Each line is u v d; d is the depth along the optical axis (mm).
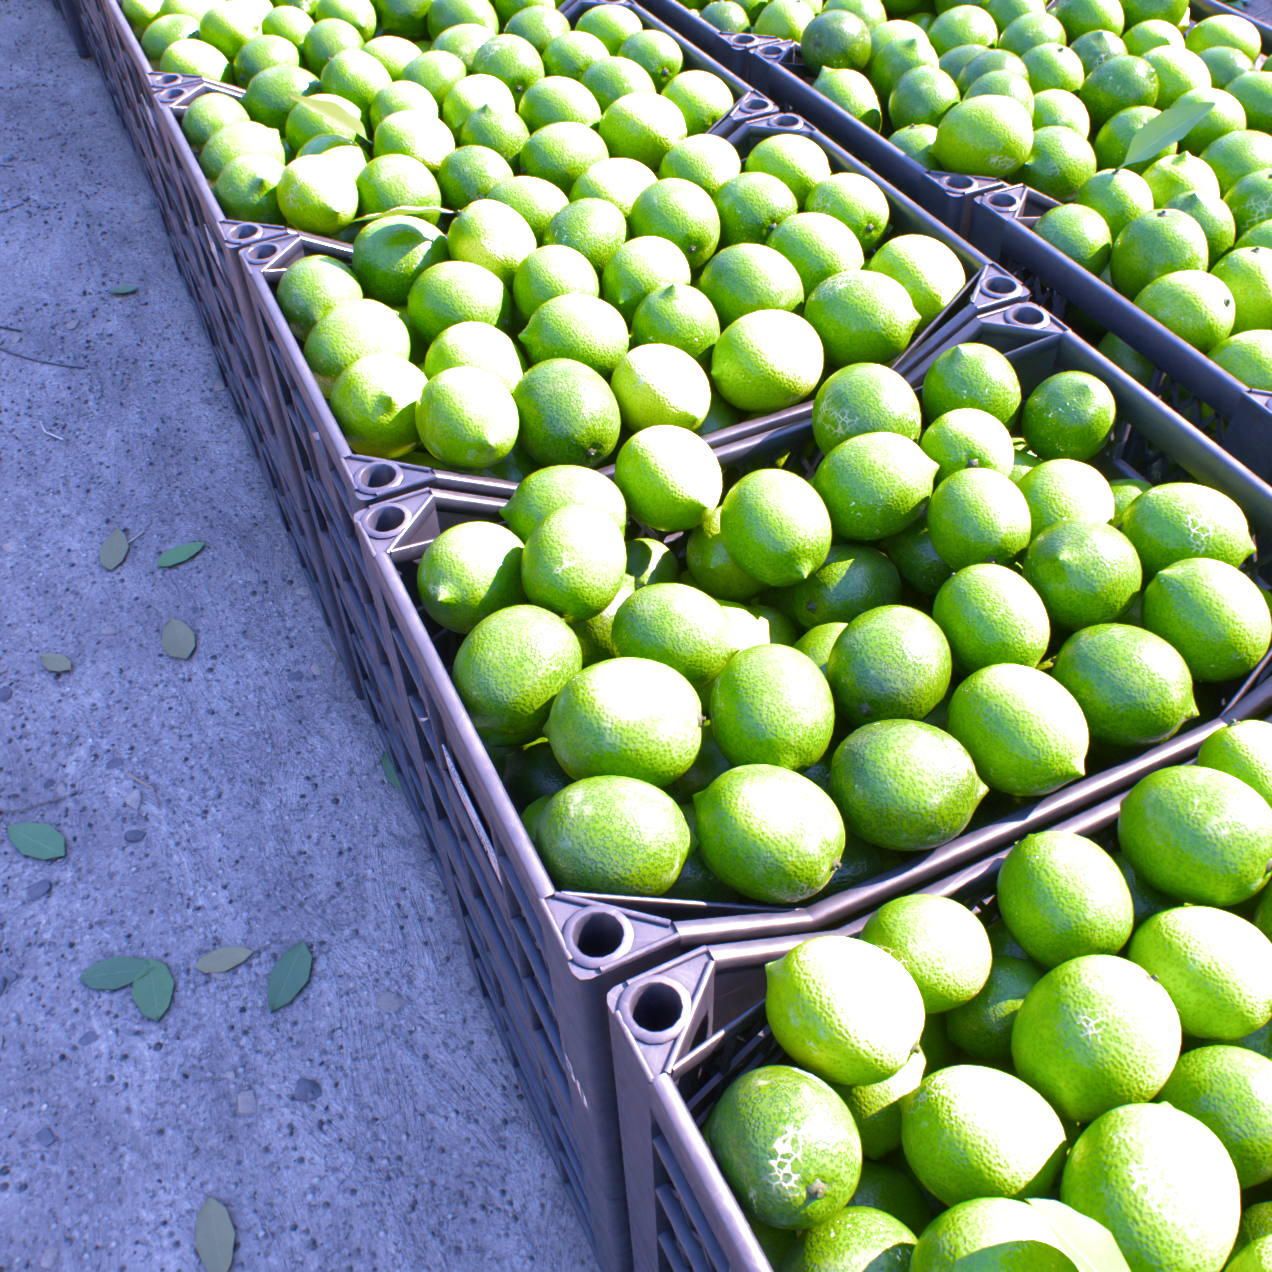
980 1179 507
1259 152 1071
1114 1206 469
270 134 1170
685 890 658
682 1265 662
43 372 1946
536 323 905
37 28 2986
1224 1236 465
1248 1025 557
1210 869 586
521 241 997
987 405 855
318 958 1224
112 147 2494
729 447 889
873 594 794
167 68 1300
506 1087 1128
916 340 949
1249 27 1271
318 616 1550
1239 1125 522
